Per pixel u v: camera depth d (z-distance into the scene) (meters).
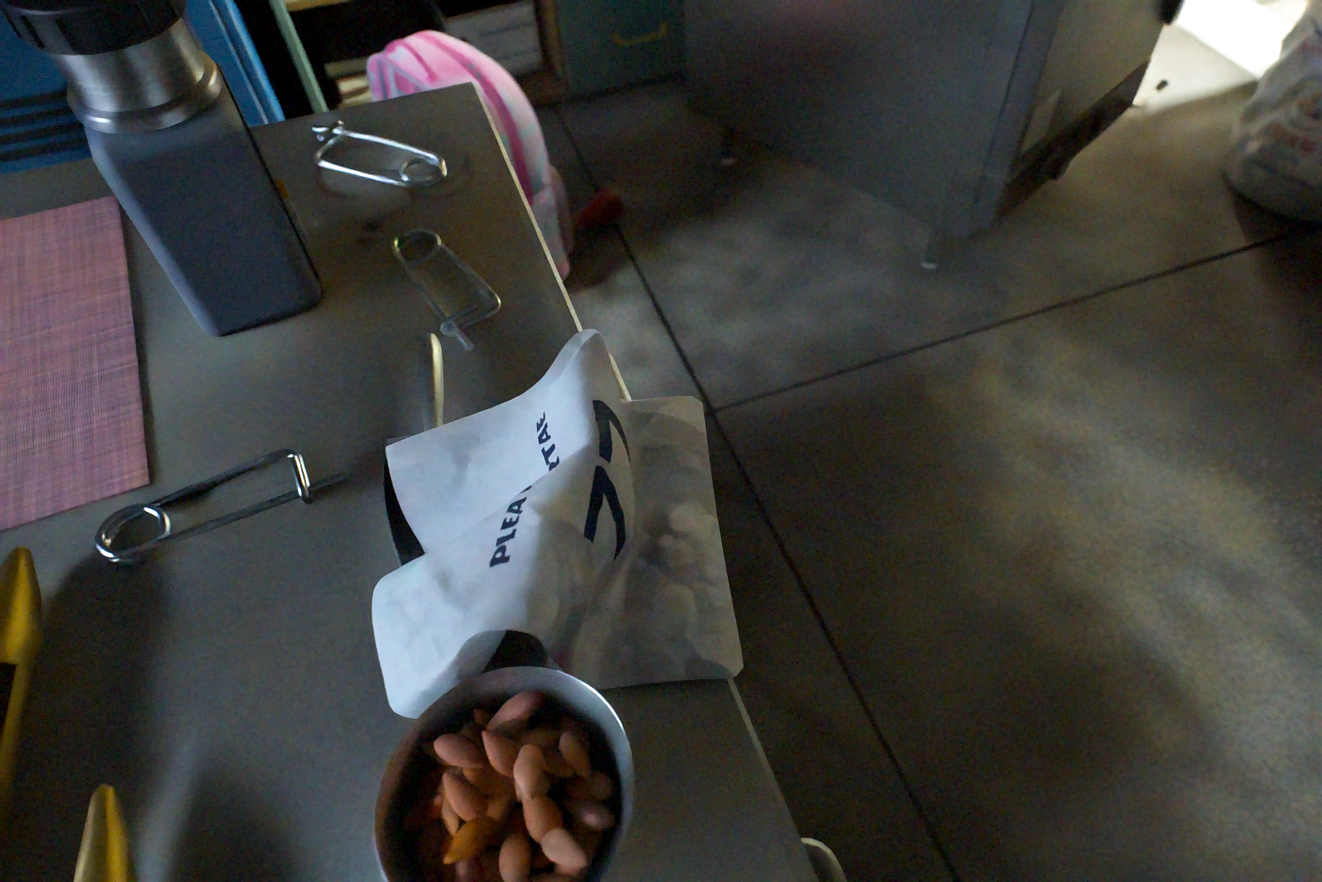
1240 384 1.537
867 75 1.568
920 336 1.640
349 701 0.421
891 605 1.314
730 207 1.895
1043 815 1.135
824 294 1.720
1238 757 1.170
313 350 0.562
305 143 0.699
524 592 0.360
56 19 0.427
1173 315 1.641
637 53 2.060
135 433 0.524
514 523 0.389
